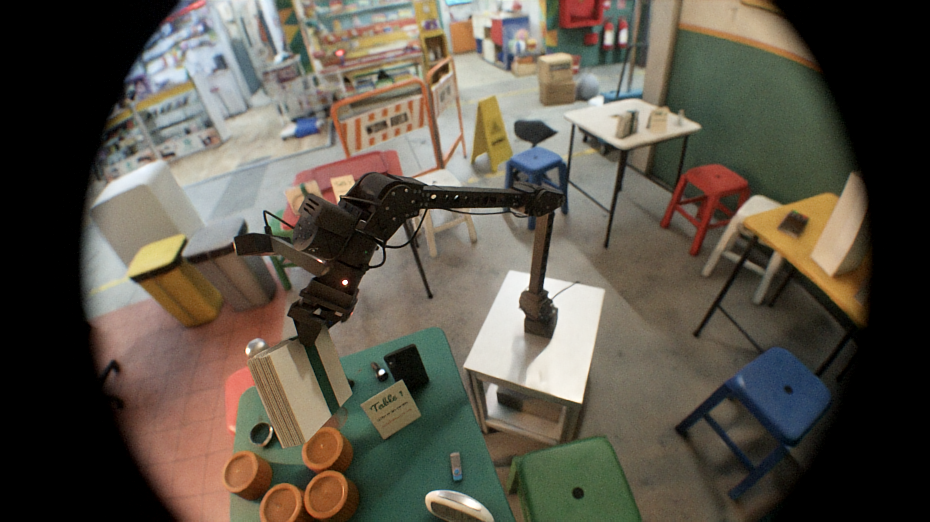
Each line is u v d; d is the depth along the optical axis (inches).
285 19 161.14
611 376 62.09
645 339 67.01
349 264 20.84
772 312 67.39
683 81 88.43
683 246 85.69
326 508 24.15
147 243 80.66
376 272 90.67
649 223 94.03
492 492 26.17
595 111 84.84
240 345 76.38
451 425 30.68
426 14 194.21
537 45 220.59
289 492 25.12
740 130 76.84
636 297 75.19
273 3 157.27
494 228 99.74
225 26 253.45
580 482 34.89
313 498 24.74
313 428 16.67
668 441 52.17
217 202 134.76
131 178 76.39
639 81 195.40
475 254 91.91
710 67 78.75
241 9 296.09
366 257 19.49
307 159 155.43
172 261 69.84
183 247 74.74
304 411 16.49
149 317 86.62
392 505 26.02
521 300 41.78
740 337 64.26
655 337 67.05
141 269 67.65
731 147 80.88
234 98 235.85
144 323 84.98
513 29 217.03
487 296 80.13
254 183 143.47
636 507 32.20
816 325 63.13
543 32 207.88
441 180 87.90
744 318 67.39
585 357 42.40
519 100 184.78
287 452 29.84
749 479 40.35
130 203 73.25
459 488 26.63
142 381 70.17
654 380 60.38
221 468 55.00
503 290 52.32
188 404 65.27
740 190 73.35
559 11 199.03
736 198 83.99
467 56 294.81
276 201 127.81
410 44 272.99
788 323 64.76
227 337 78.59
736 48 69.91
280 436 15.81
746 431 51.02
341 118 180.16
